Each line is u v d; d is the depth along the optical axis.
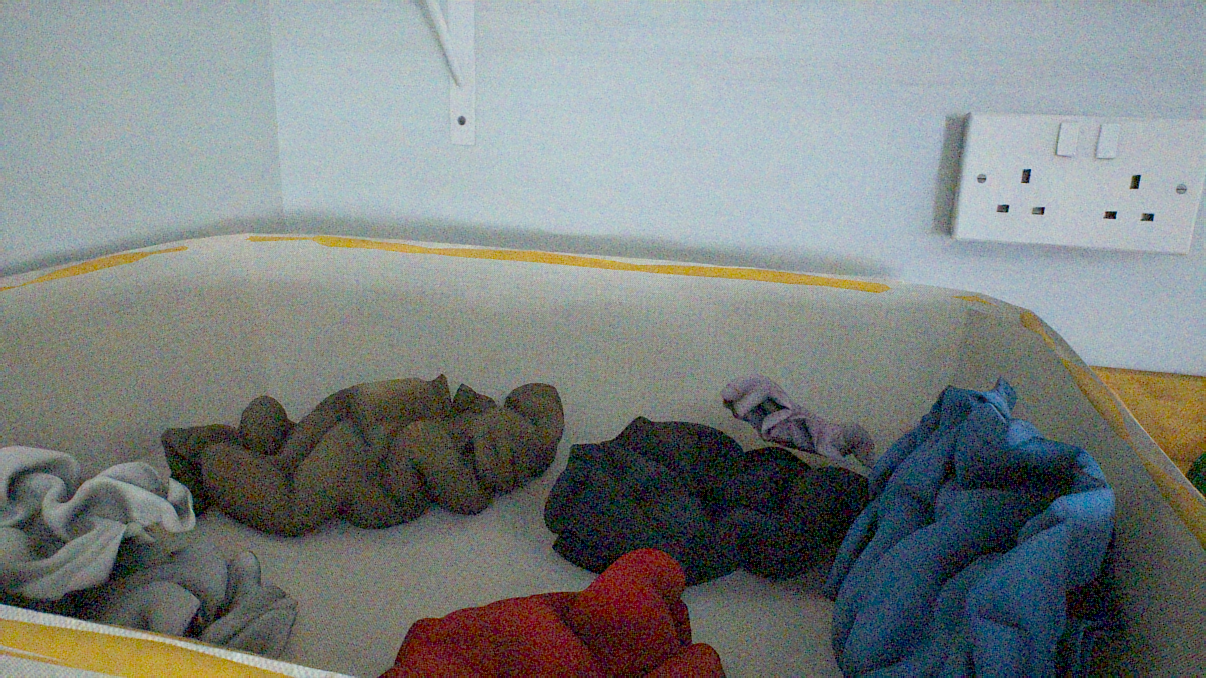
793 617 0.417
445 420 0.564
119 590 0.364
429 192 0.743
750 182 0.676
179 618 0.329
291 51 0.741
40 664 0.183
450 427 0.542
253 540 0.470
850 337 0.556
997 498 0.313
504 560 0.458
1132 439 0.312
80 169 0.569
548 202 0.720
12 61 0.515
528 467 0.492
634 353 0.595
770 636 0.402
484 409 0.576
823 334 0.561
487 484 0.485
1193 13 0.578
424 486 0.485
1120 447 0.314
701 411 0.592
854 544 0.409
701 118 0.672
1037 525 0.257
